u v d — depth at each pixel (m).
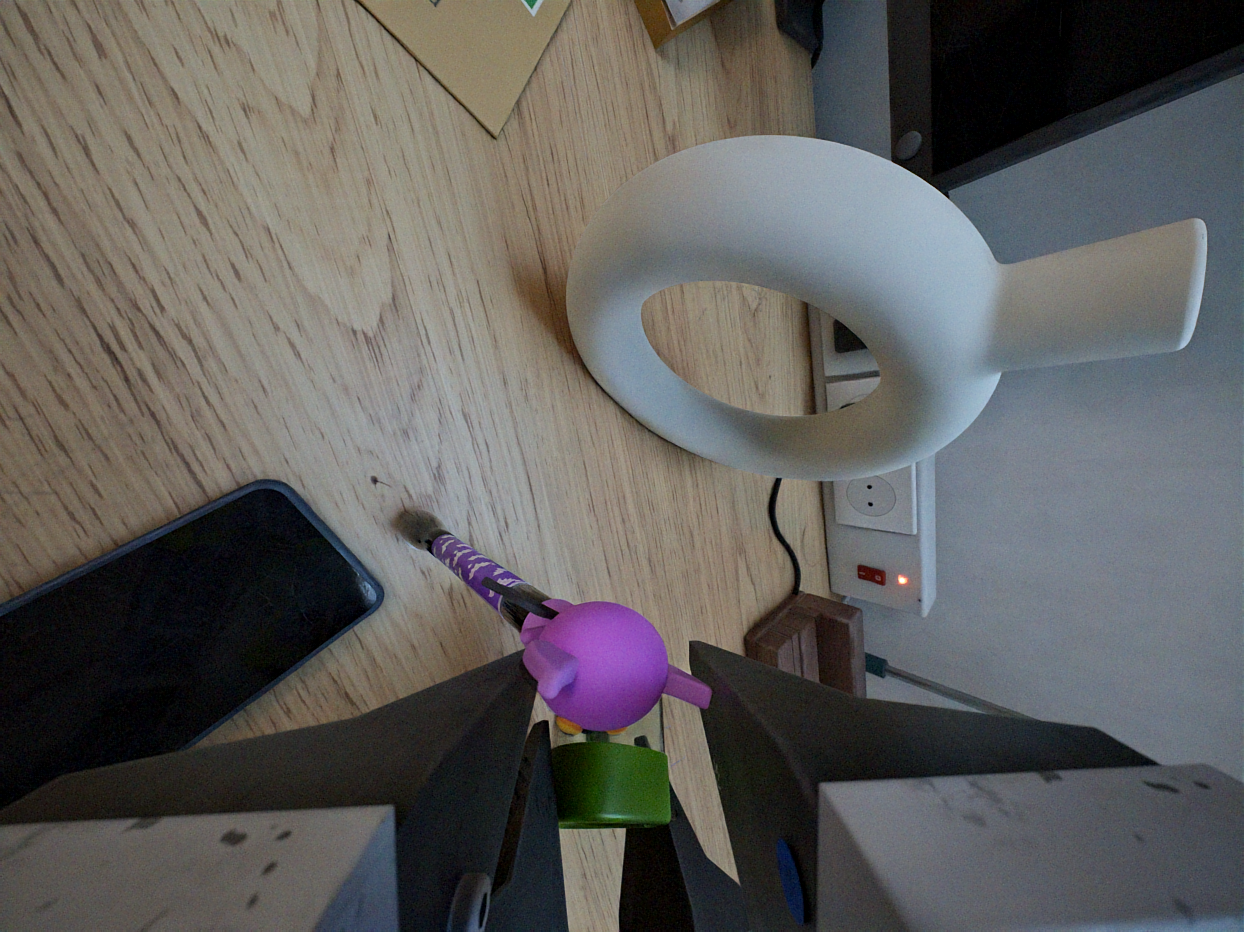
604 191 0.253
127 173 0.130
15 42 0.115
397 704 0.056
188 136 0.138
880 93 0.398
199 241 0.141
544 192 0.226
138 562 0.130
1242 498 0.309
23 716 0.117
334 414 0.169
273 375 0.156
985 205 0.366
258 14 0.147
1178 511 0.335
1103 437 0.354
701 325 0.322
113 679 0.128
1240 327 0.288
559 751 0.131
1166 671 0.367
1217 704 0.350
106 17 0.125
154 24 0.132
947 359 0.130
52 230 0.121
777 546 0.424
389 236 0.178
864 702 0.053
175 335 0.138
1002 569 0.438
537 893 0.100
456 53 0.190
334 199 0.165
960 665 0.501
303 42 0.156
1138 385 0.331
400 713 0.052
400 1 0.174
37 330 0.120
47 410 0.122
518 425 0.224
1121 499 0.357
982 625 0.469
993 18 0.196
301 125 0.157
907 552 0.430
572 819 0.116
